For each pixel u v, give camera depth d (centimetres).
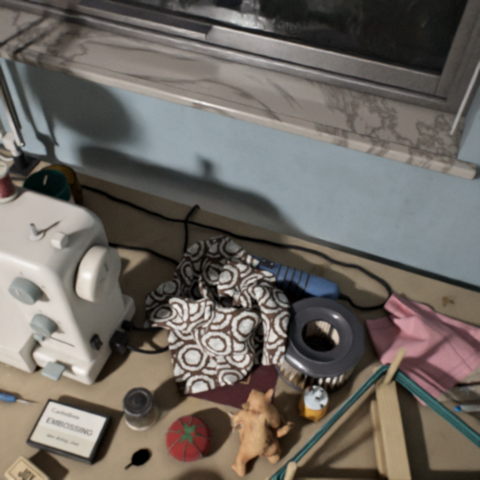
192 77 92.1
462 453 78.1
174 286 87.5
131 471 75.6
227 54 94.4
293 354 79.2
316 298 85.2
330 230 103.1
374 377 77.9
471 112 81.6
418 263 101.1
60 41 97.9
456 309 92.9
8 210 68.2
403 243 98.6
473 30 76.8
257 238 101.5
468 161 81.0
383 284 95.2
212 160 100.5
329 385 83.0
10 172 110.2
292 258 98.8
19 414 80.2
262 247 100.2
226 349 82.2
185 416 77.2
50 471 75.4
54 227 66.7
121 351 83.8
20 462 73.8
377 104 88.6
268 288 84.3
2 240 65.3
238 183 102.6
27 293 64.8
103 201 106.4
